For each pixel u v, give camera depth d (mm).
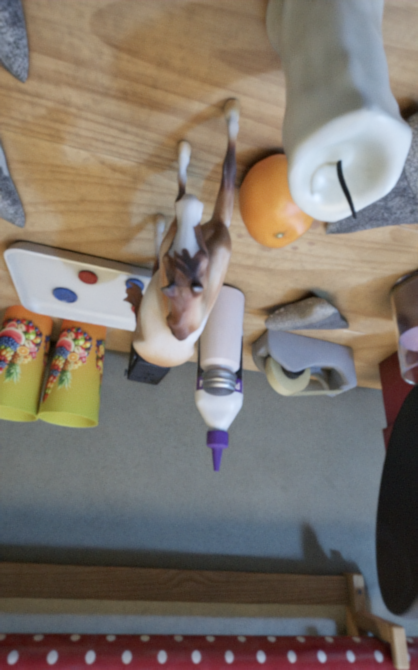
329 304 400
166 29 204
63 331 502
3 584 466
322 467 632
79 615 484
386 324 480
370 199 148
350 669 445
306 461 629
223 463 596
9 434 541
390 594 73
